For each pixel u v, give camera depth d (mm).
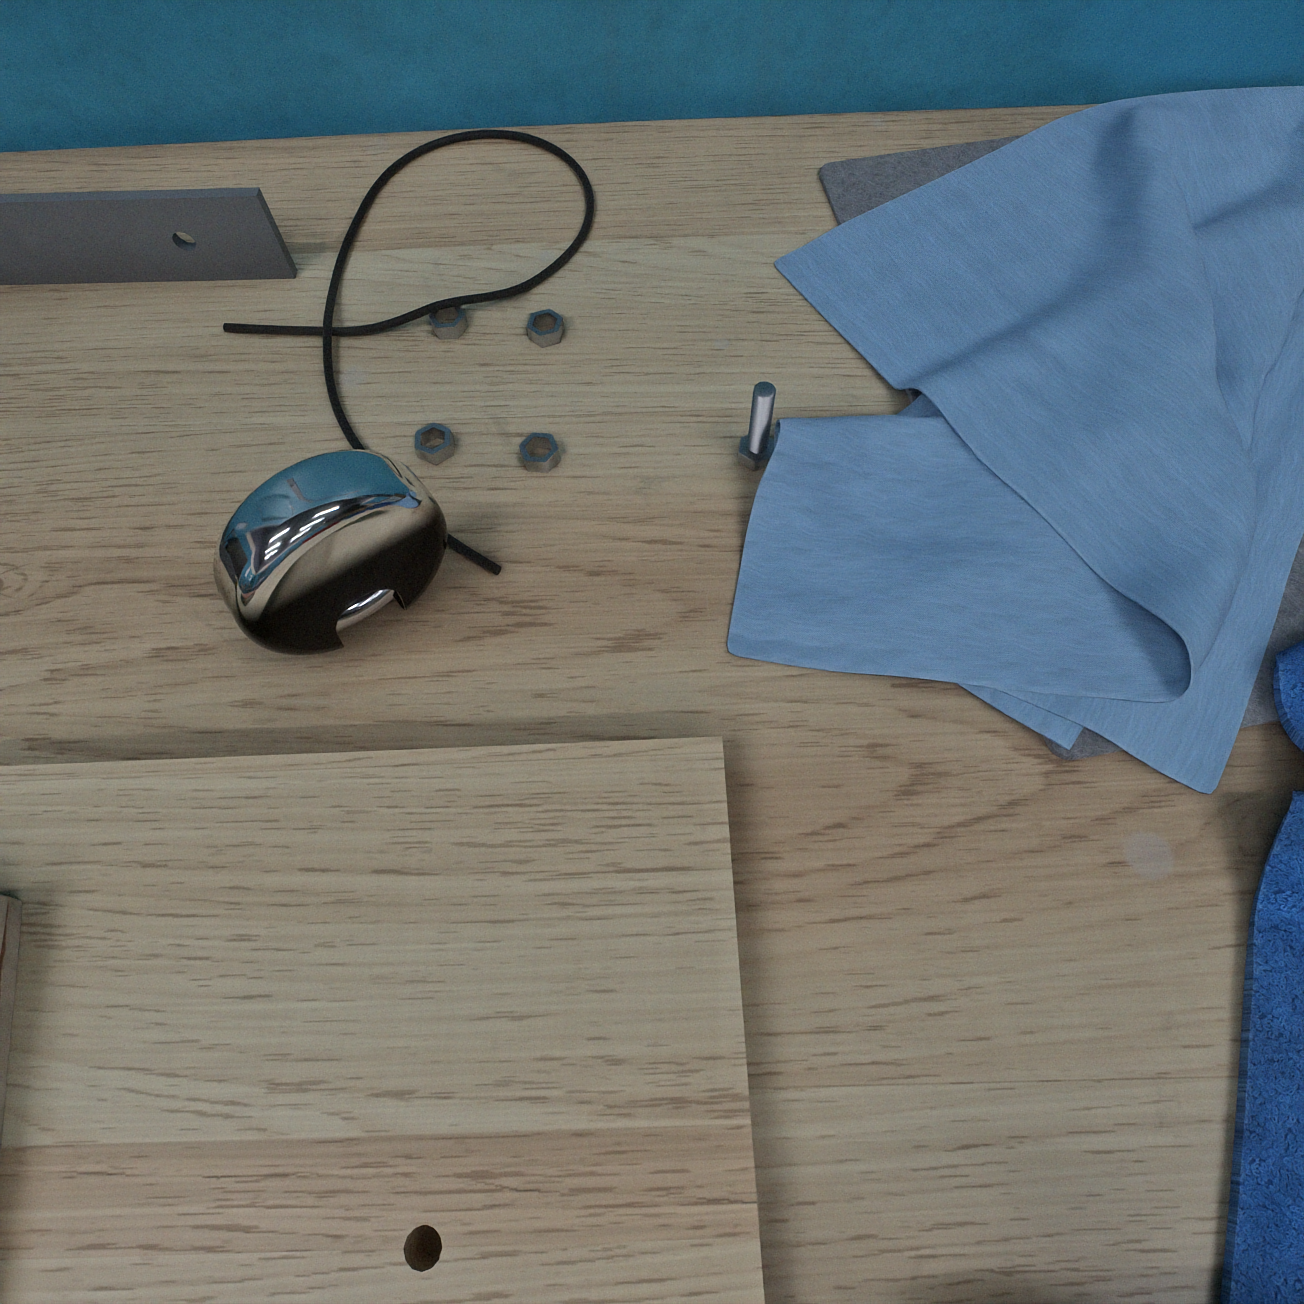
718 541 310
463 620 300
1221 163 386
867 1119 231
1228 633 283
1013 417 309
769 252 372
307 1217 210
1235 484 281
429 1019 229
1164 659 273
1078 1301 212
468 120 424
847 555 300
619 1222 208
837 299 356
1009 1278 215
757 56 399
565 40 392
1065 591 283
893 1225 221
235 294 372
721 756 257
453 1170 213
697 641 293
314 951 237
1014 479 299
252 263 368
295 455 333
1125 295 328
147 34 386
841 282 360
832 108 422
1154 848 259
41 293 377
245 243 359
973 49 398
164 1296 204
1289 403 317
